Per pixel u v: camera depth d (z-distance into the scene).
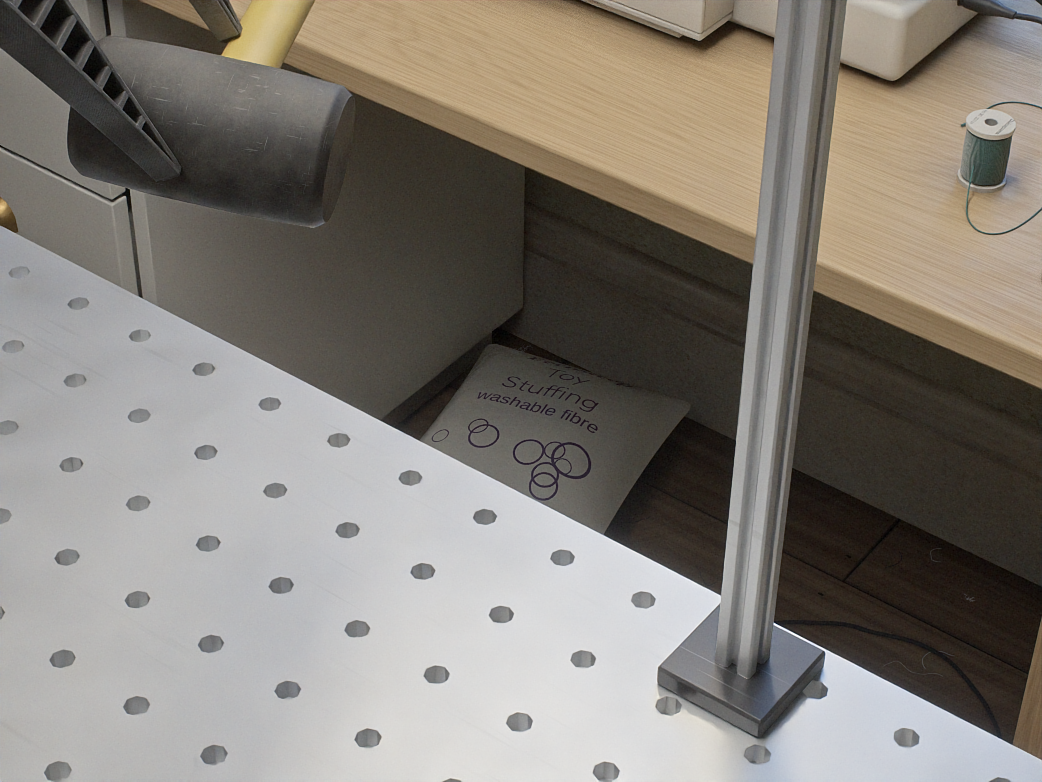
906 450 2.198
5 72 1.836
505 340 2.474
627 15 1.549
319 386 2.168
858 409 2.210
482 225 2.298
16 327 1.285
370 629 1.099
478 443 2.177
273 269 2.027
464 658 1.084
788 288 0.911
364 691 1.067
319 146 0.822
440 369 2.346
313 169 0.823
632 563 1.137
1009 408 2.114
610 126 1.453
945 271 1.332
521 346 2.466
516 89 1.487
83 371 1.254
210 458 1.211
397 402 2.301
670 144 1.437
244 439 1.209
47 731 1.045
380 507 1.168
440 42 1.534
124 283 1.894
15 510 1.163
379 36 1.539
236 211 0.846
